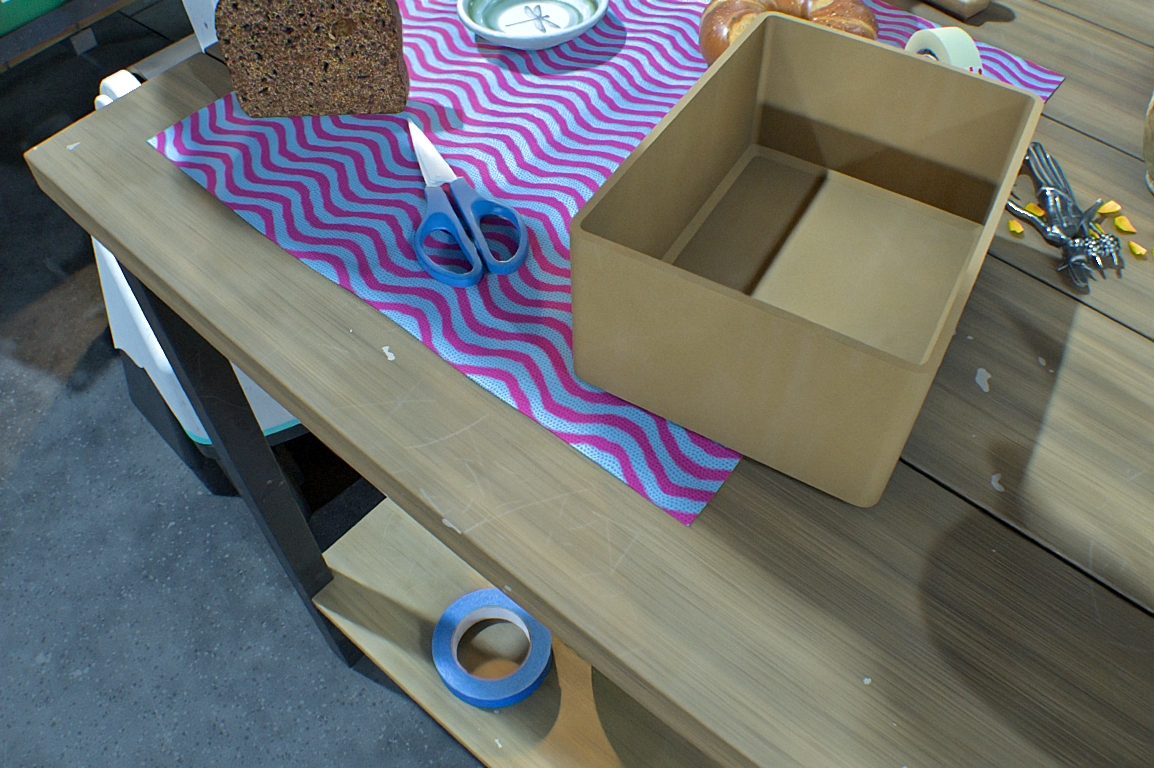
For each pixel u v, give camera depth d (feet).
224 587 3.927
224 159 1.692
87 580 3.956
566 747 2.825
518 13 1.925
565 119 1.719
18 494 4.261
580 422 1.275
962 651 1.041
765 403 1.114
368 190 1.610
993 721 0.985
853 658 1.045
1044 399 1.271
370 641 3.074
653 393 1.228
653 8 1.981
